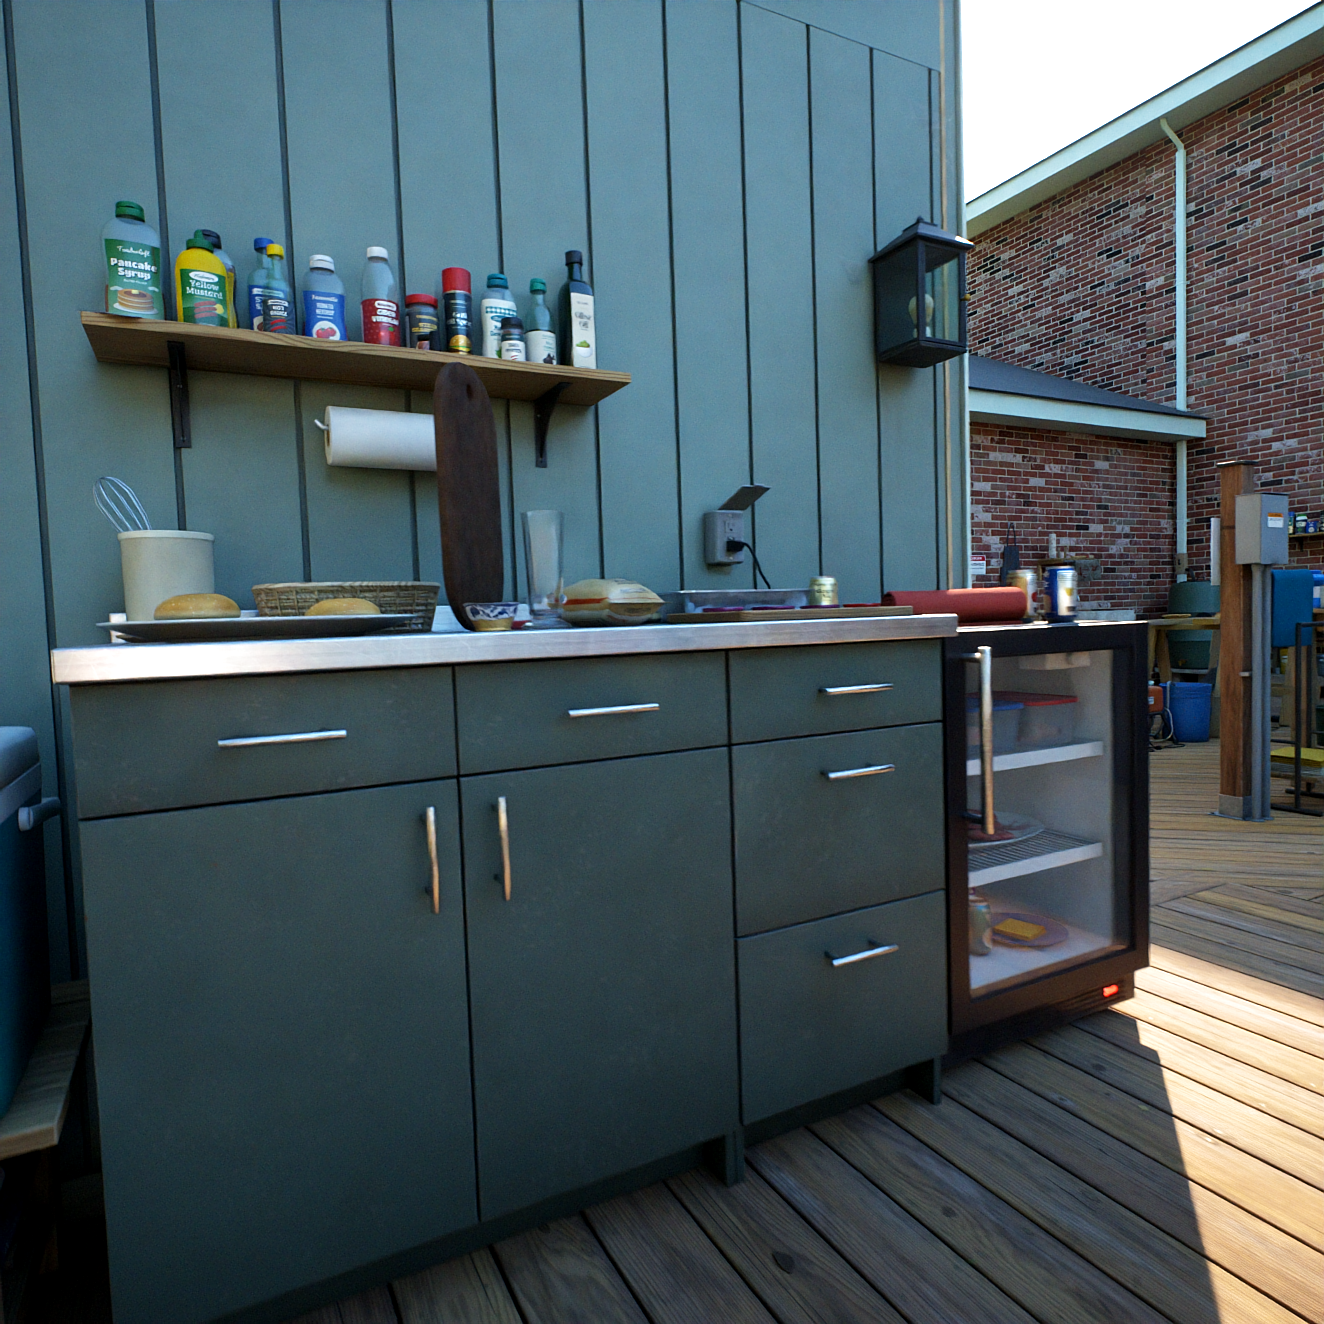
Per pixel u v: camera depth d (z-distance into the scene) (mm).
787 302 2087
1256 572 3488
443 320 1706
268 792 1031
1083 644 1758
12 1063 972
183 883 992
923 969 1538
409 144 1666
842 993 1452
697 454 1984
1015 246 10746
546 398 1759
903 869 1508
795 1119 1529
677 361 1953
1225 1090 1609
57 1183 1269
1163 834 3393
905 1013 1521
